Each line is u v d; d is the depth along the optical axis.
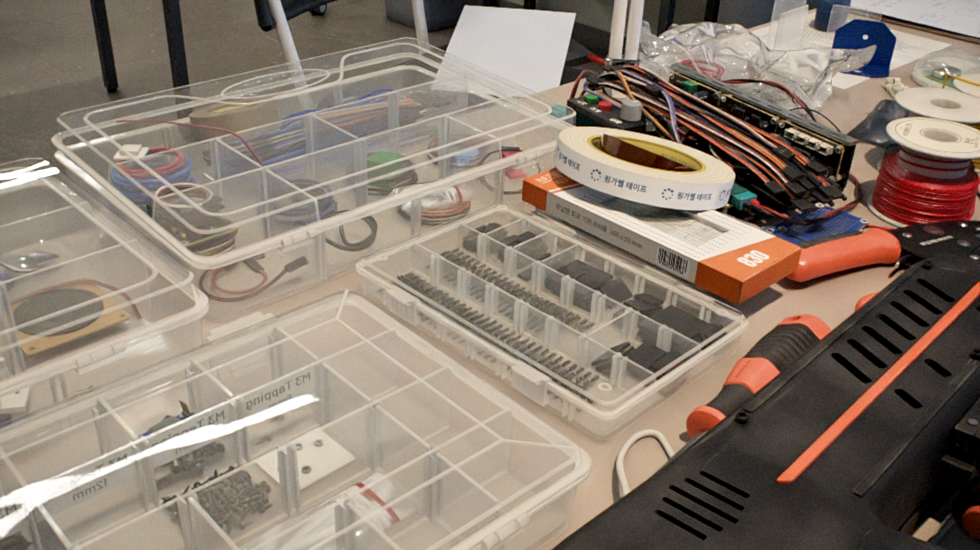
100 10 2.752
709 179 0.620
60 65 3.064
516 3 3.613
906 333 0.474
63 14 3.540
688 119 0.737
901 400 0.424
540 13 1.816
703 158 0.673
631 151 0.627
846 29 1.001
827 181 0.668
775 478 0.381
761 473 0.384
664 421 0.494
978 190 0.753
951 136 0.690
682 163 0.678
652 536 0.355
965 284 0.511
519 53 1.712
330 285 0.596
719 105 0.809
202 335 0.545
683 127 0.825
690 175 0.620
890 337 0.468
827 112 0.889
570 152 0.626
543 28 1.775
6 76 2.961
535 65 1.682
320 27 3.517
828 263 0.610
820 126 0.734
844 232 0.673
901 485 0.388
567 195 0.632
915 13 1.170
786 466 0.387
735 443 0.401
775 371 0.488
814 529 0.356
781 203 0.704
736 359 0.544
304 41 3.368
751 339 0.562
